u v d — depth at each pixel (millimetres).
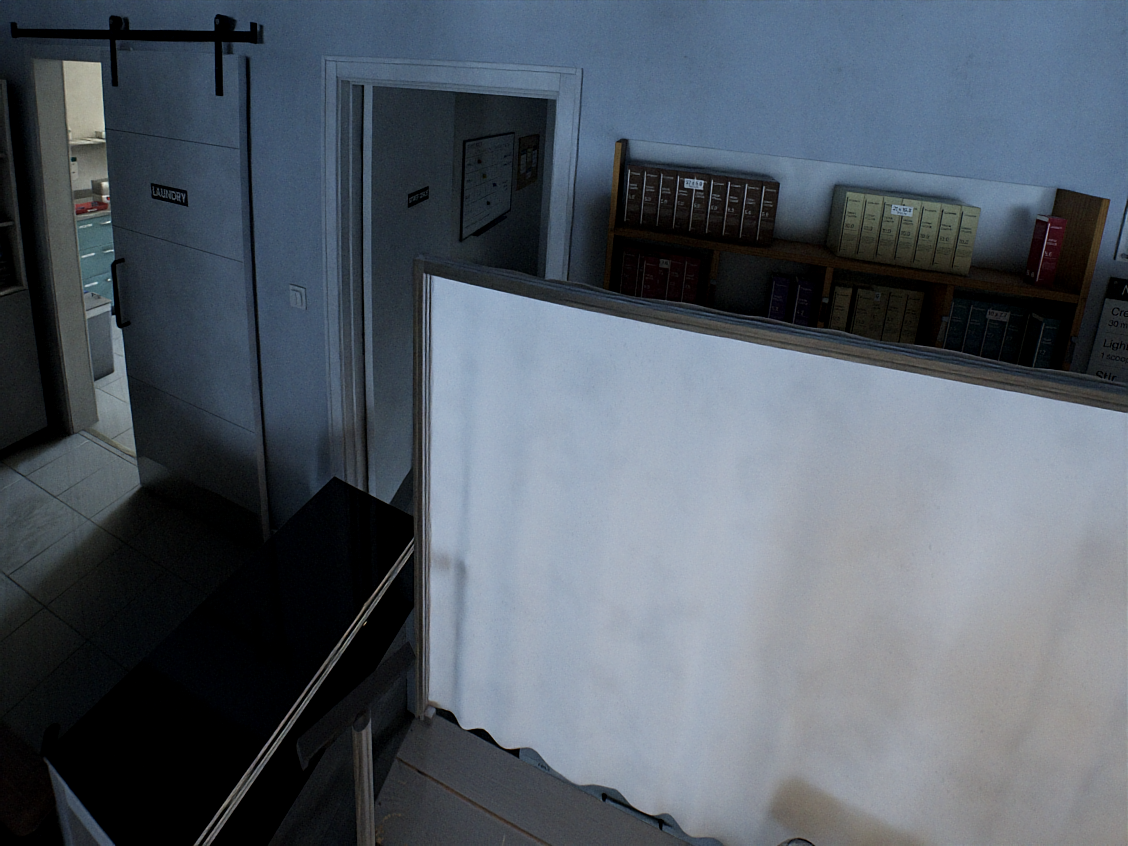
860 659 589
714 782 680
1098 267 1015
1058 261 995
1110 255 1005
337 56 1572
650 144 1307
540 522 727
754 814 655
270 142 1735
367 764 603
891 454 548
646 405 645
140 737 833
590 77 1343
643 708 708
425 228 2292
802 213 1206
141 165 1905
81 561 1828
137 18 1900
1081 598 494
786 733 623
